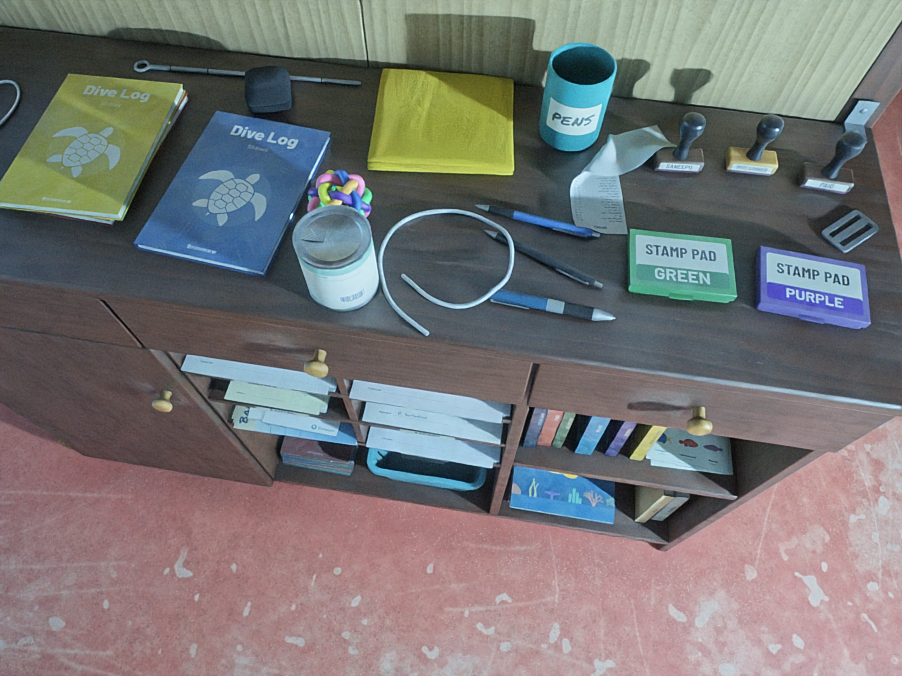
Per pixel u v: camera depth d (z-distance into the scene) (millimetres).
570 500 1280
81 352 840
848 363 618
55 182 694
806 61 723
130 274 661
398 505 1395
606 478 997
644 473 994
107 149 718
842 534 1373
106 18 825
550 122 726
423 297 650
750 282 663
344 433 1045
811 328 636
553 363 627
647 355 620
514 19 736
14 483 1410
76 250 675
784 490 1419
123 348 804
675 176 734
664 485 985
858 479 1432
